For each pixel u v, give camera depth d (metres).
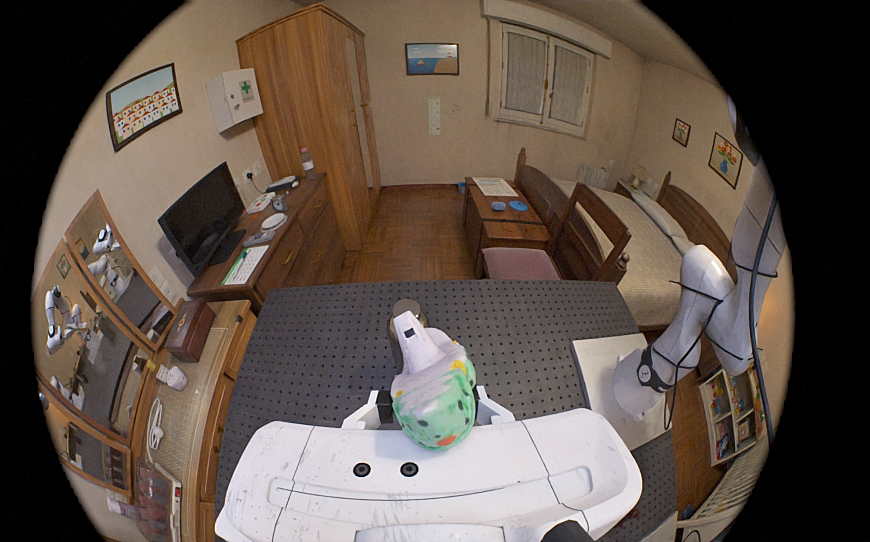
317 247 1.291
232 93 0.591
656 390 0.304
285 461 0.090
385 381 0.515
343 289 0.687
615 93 1.193
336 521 0.064
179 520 0.241
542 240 1.247
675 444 0.754
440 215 2.279
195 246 0.661
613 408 0.401
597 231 1.177
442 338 0.250
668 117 0.792
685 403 0.895
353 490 0.080
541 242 1.265
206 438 0.447
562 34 0.795
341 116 1.122
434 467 0.090
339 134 1.151
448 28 1.105
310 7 0.394
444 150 2.278
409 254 1.929
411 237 2.070
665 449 0.304
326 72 0.804
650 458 0.309
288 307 0.659
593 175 2.055
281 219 0.930
